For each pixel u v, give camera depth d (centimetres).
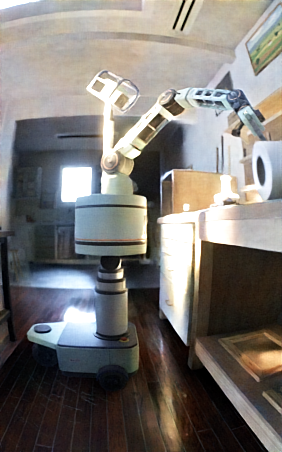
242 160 193.4
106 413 81.6
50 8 133.5
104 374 98.0
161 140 502.4
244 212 69.2
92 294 278.8
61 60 213.5
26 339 148.1
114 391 99.0
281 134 143.2
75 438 63.7
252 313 123.9
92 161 565.1
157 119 103.7
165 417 78.7
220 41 174.4
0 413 68.8
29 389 92.0
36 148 527.3
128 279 365.9
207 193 214.7
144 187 578.4
